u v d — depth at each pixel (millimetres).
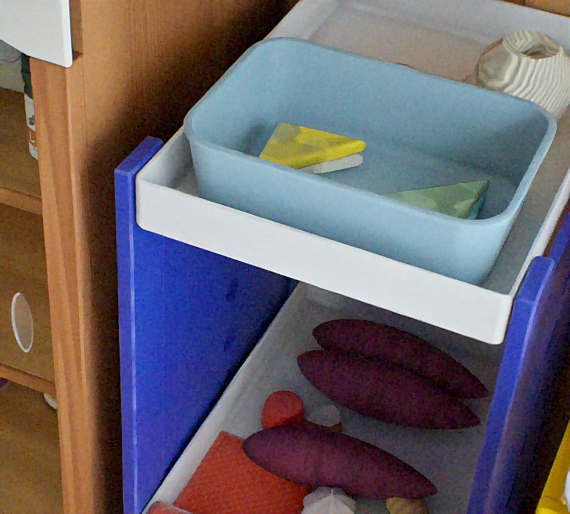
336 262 828
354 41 1102
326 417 1231
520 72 960
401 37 1112
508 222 826
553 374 1219
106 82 895
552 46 979
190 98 1046
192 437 1178
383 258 811
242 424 1231
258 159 833
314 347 1322
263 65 958
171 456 1138
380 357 1256
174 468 1134
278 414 1209
